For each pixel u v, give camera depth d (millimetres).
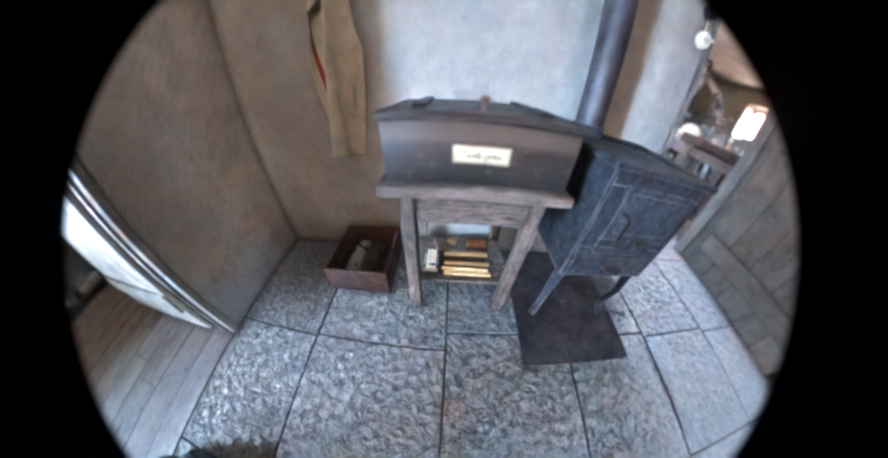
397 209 1042
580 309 862
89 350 455
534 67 552
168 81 349
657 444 401
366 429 542
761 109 1502
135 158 321
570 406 568
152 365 541
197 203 567
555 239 677
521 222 564
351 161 870
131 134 293
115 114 232
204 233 610
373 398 620
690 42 331
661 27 342
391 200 1006
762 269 508
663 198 388
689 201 374
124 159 290
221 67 519
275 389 602
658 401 508
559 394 605
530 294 941
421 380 673
